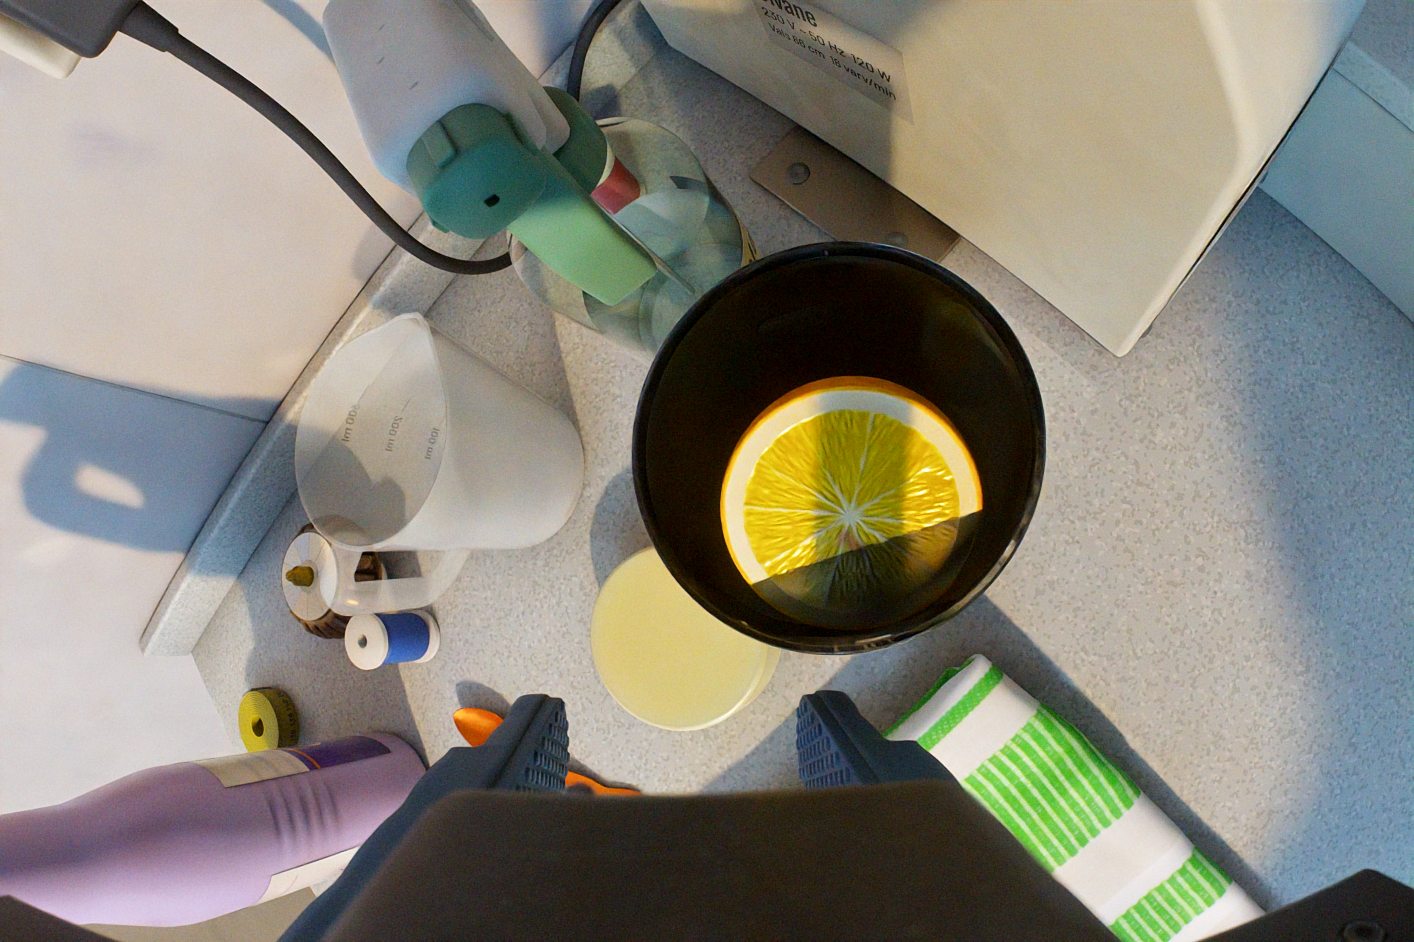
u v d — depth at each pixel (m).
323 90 0.268
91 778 0.440
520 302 0.366
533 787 0.123
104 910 0.167
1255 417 0.233
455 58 0.102
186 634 0.411
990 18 0.141
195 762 0.242
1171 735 0.225
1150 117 0.126
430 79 0.102
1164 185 0.141
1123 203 0.161
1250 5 0.091
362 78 0.111
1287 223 0.237
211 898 0.203
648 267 0.166
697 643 0.274
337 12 0.121
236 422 0.356
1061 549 0.254
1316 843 0.191
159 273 0.267
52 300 0.232
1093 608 0.246
